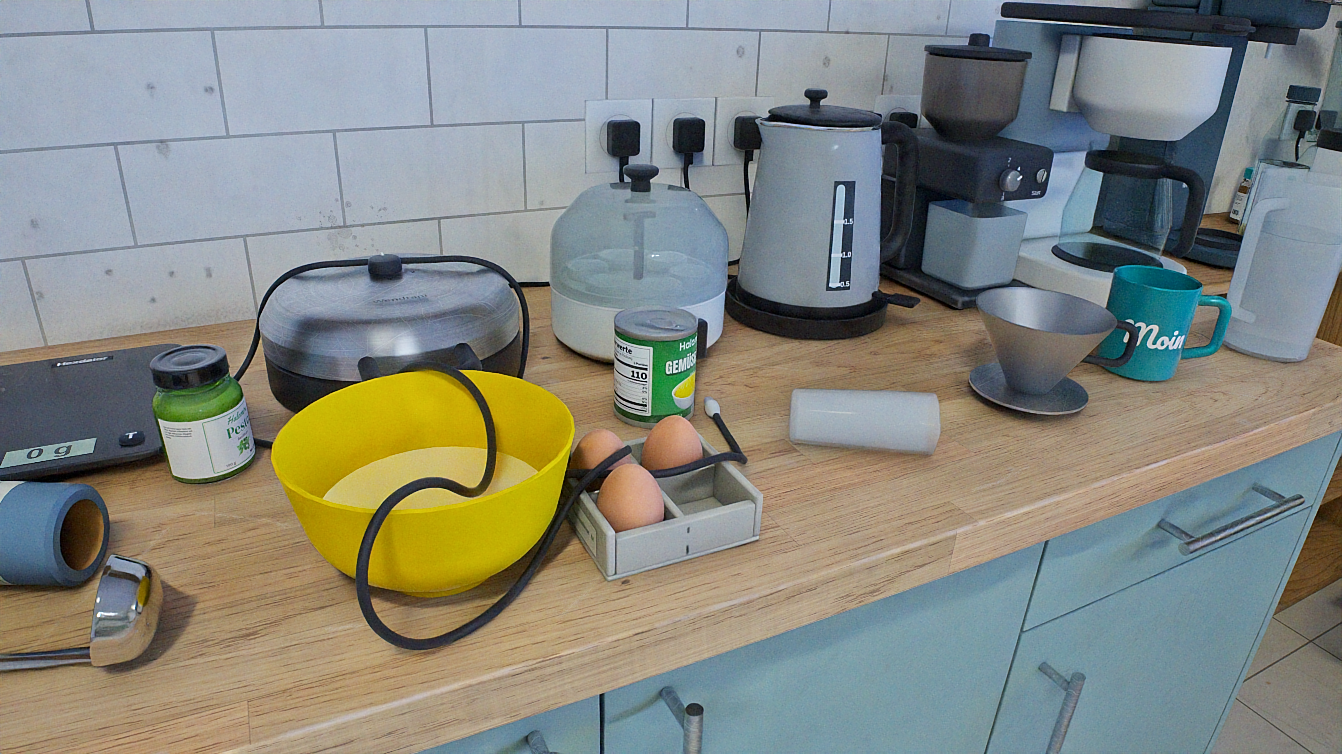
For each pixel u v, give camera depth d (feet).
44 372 2.288
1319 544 6.482
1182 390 2.574
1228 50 2.875
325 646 1.456
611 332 2.494
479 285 2.248
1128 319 2.579
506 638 1.496
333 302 2.092
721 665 1.871
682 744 1.922
